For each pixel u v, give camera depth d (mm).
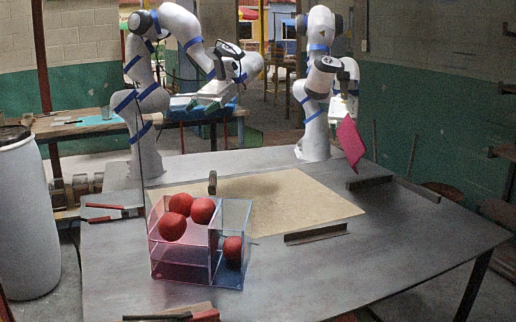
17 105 4184
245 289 786
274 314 704
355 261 851
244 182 1358
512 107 1963
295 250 920
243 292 777
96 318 708
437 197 1090
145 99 1507
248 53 1265
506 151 1796
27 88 4158
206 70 1369
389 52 3060
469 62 2252
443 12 2377
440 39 2472
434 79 2618
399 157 3157
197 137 5159
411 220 1015
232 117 2546
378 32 3143
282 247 938
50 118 2581
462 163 2464
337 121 1133
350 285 767
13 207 1758
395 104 3110
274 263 873
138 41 1475
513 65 1893
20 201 1778
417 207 1090
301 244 945
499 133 2099
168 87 6735
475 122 2295
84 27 4128
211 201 842
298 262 869
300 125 5395
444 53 2465
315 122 1700
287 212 1117
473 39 2171
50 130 2216
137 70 1488
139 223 1094
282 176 1397
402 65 2938
